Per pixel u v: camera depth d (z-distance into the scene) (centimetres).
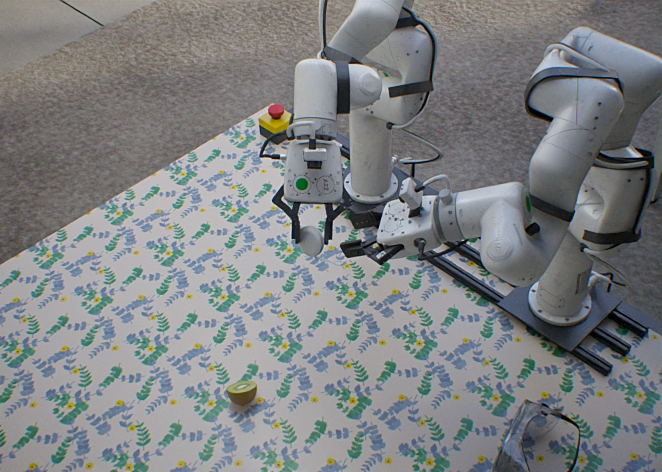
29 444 168.4
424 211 144.9
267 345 183.2
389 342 182.7
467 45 394.2
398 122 188.6
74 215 324.4
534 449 163.8
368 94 157.4
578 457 162.3
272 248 203.1
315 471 162.2
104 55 398.7
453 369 177.3
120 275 198.7
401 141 348.1
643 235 307.0
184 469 163.4
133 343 184.8
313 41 400.8
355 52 168.7
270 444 166.6
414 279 194.8
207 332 186.2
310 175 154.0
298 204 154.7
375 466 162.5
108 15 422.8
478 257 196.0
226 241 205.2
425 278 194.9
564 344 177.4
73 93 378.7
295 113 155.4
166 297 193.6
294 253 201.7
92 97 376.2
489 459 162.7
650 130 347.5
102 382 178.0
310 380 176.6
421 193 144.1
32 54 401.1
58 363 181.8
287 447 166.0
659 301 285.8
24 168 344.4
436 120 356.7
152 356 182.2
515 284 141.7
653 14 406.8
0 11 428.9
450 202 141.7
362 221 154.4
